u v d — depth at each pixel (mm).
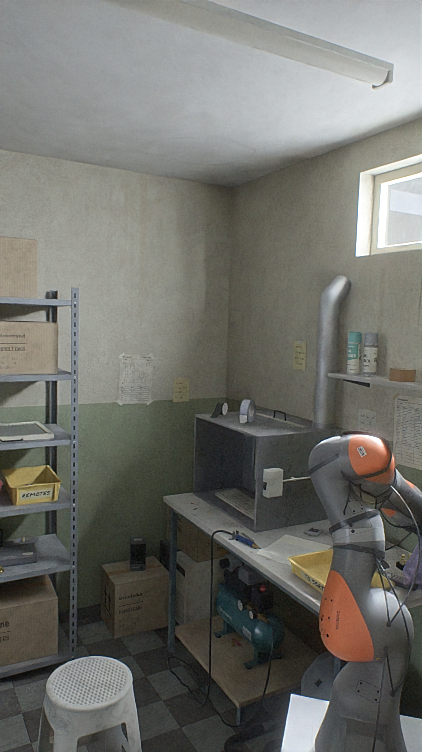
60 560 2881
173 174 3320
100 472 3361
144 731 2475
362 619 1371
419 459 2338
